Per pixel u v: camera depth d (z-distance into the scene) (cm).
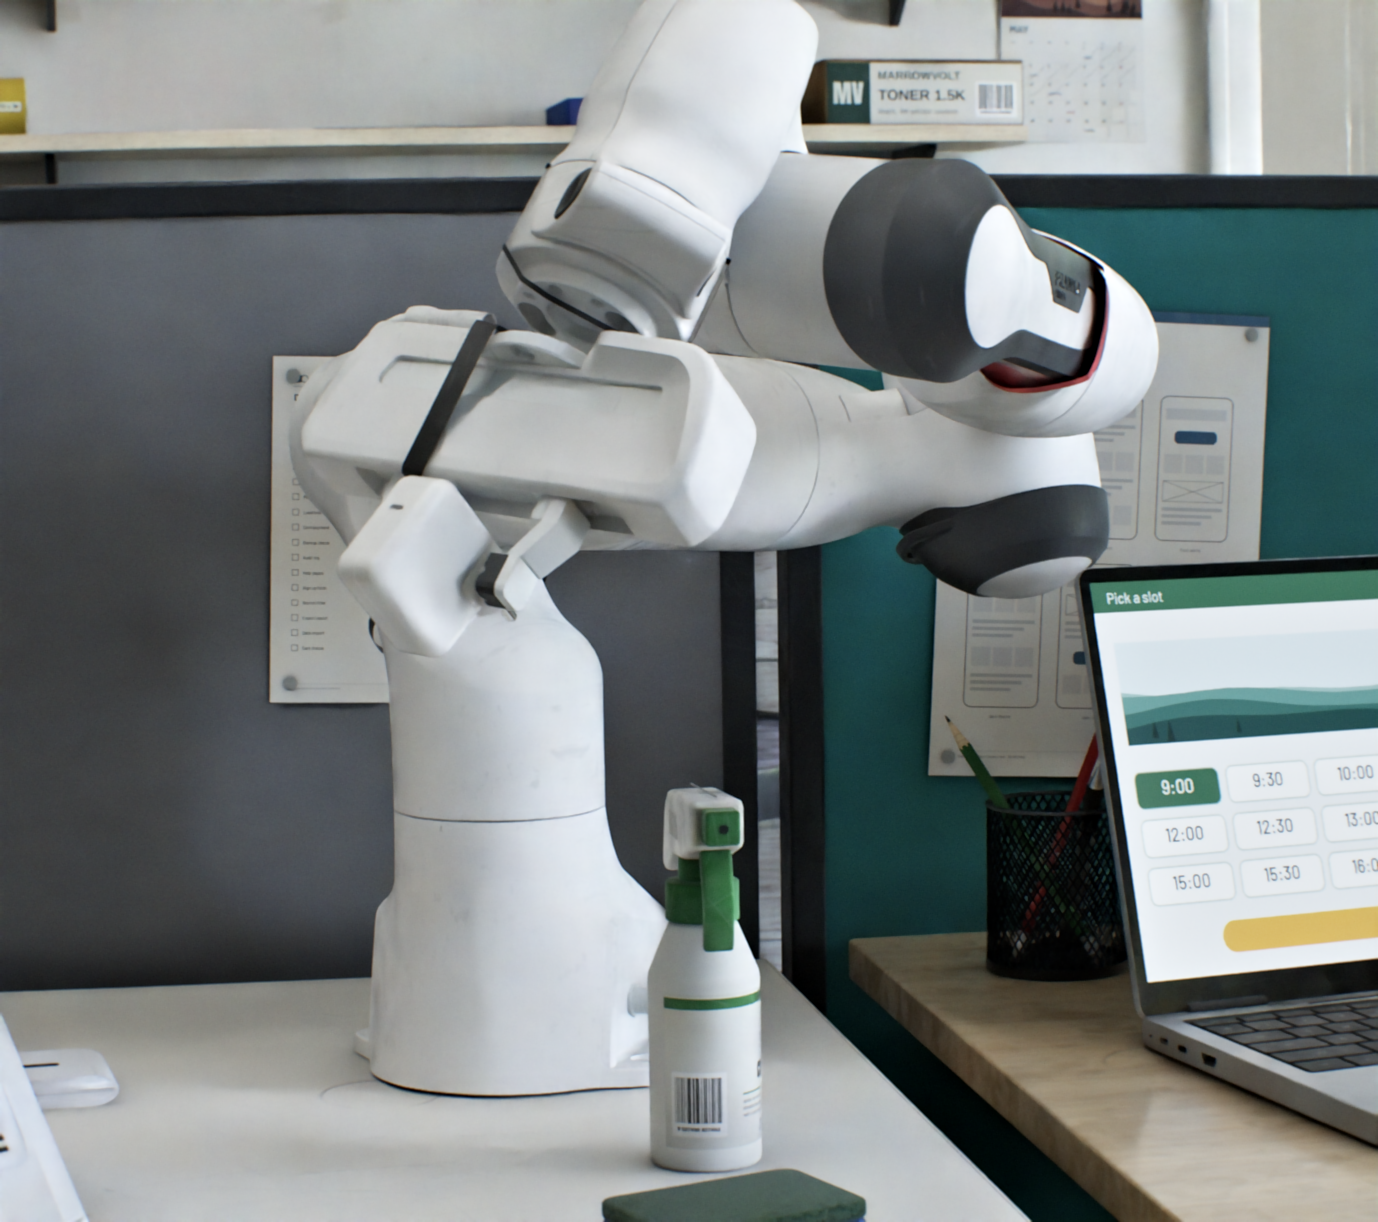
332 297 190.2
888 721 198.3
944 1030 172.8
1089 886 182.1
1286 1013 165.1
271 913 192.9
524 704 161.2
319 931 193.5
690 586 195.4
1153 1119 150.4
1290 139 1017.6
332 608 191.7
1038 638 199.1
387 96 432.0
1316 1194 136.6
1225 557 200.8
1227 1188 138.0
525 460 130.2
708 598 195.7
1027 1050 165.4
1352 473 201.9
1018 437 176.9
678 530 127.5
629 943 166.2
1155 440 199.3
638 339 130.1
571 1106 159.4
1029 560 176.9
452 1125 155.9
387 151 422.5
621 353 130.3
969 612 198.2
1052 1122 152.1
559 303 134.5
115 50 425.3
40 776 189.8
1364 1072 151.5
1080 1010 174.7
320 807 192.8
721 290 142.4
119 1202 142.2
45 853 190.3
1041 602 199.0
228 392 189.7
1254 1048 157.5
